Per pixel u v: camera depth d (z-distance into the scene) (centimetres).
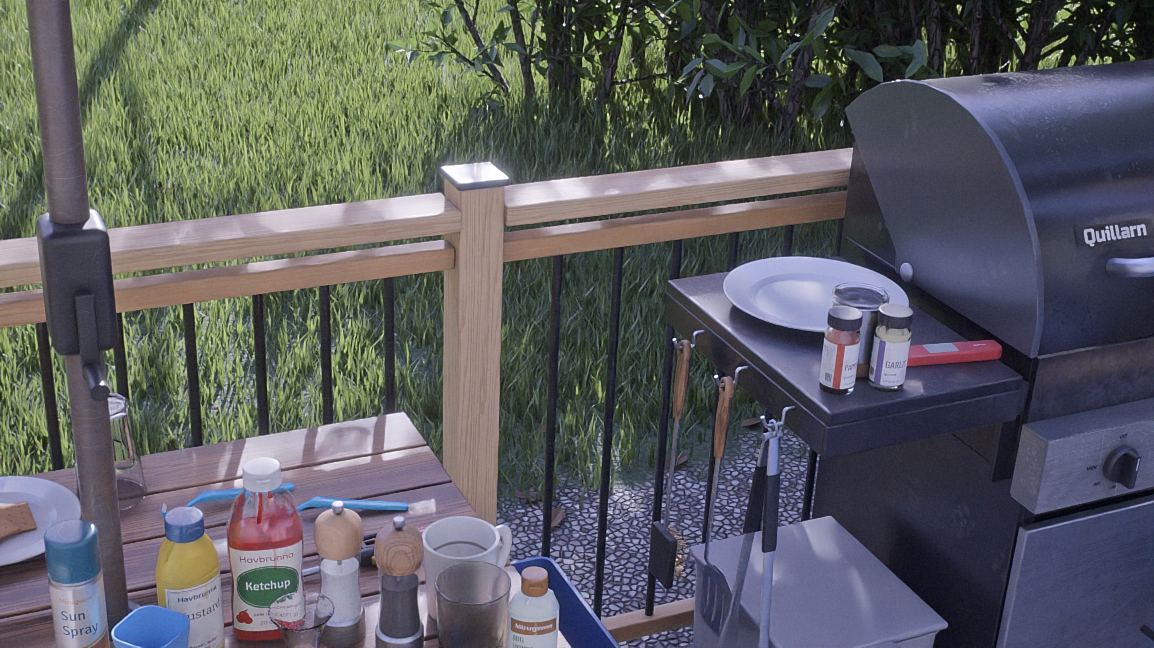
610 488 341.2
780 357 198.1
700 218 238.7
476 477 238.8
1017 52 568.7
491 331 229.0
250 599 159.1
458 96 622.8
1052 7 554.8
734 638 210.7
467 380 230.8
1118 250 198.0
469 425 234.2
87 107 563.3
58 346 145.1
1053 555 210.2
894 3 591.7
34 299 199.6
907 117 212.6
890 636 212.6
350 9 766.9
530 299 424.7
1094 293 197.1
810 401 188.1
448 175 219.6
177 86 613.7
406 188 500.0
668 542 221.4
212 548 153.9
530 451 352.3
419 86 606.5
